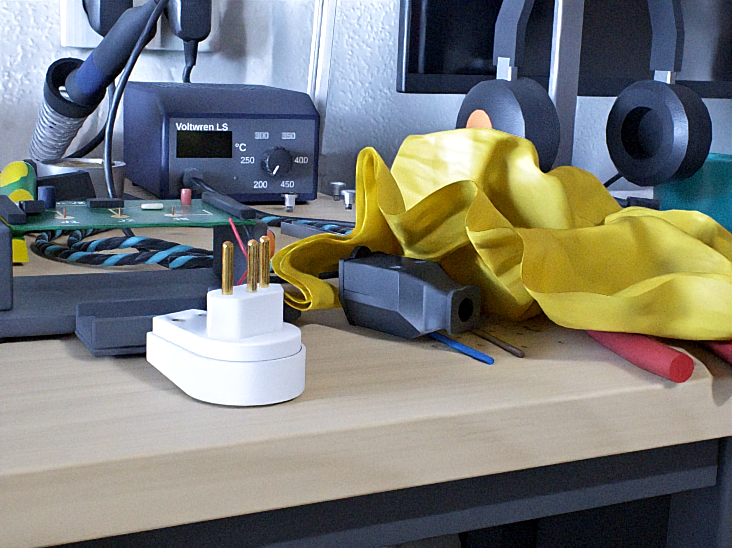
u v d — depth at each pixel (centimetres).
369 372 47.6
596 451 46.7
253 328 43.0
